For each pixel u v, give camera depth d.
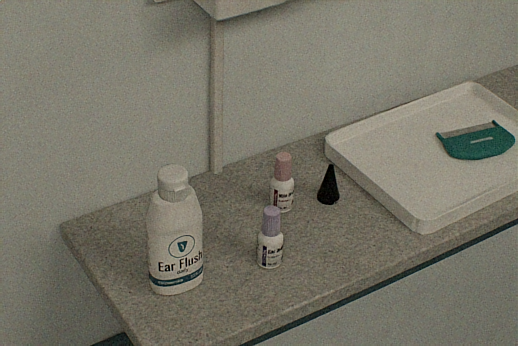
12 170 0.969
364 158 1.143
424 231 1.039
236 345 0.934
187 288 0.959
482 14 1.242
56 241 1.056
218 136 1.087
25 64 0.907
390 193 1.092
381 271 1.001
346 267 0.999
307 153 1.154
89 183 1.037
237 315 0.940
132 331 0.920
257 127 1.130
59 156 0.993
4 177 0.968
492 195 1.078
